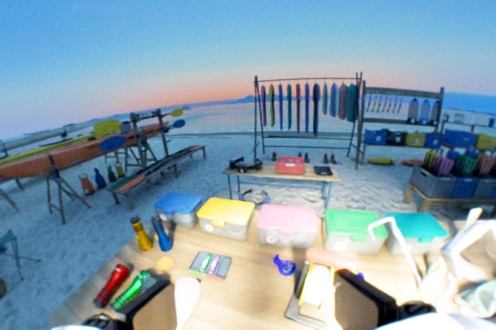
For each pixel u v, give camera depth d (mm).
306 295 301
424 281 266
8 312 587
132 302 54
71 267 1148
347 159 3188
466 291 206
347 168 2778
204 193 2443
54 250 1311
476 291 166
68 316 288
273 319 323
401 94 2343
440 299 151
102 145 2036
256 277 444
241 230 621
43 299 793
